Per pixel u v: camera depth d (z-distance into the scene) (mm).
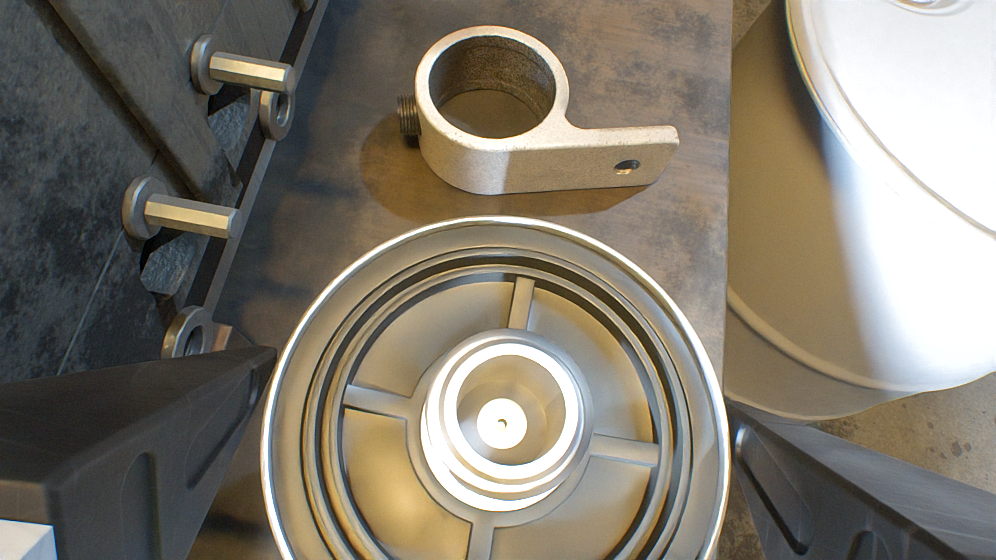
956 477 1107
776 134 563
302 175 255
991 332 527
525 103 276
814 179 535
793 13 519
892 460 87
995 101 495
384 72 278
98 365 143
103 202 134
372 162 260
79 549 56
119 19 120
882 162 462
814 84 492
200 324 183
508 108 275
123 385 78
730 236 657
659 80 288
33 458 54
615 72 288
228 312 231
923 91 493
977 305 503
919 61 506
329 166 258
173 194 162
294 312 233
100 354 143
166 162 156
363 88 274
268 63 162
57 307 125
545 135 230
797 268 593
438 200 255
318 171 257
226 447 92
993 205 456
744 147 608
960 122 484
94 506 58
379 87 275
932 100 490
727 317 732
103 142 130
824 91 487
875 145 466
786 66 550
